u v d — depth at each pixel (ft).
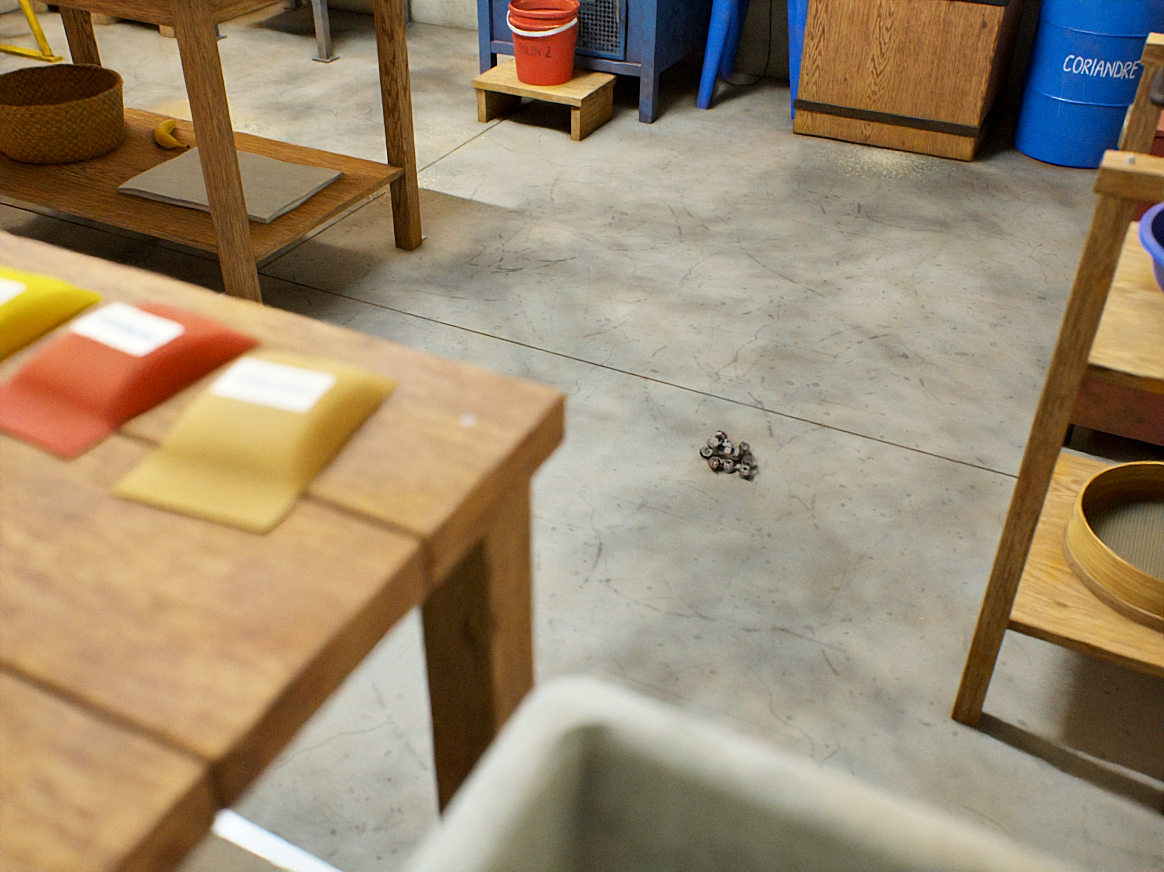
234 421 2.198
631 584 6.082
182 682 1.751
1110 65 10.267
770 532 6.443
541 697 1.742
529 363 7.933
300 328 2.645
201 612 1.876
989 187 10.499
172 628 1.846
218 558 1.985
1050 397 4.317
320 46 13.440
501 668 2.597
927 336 8.264
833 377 7.801
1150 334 4.481
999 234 9.676
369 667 5.585
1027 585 5.228
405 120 8.804
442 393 2.421
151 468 2.185
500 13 12.083
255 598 1.903
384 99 8.718
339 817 4.882
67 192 8.493
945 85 10.707
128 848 1.517
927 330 8.336
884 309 8.595
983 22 10.292
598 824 1.784
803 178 10.670
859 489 6.774
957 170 10.832
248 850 3.075
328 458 2.212
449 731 2.766
